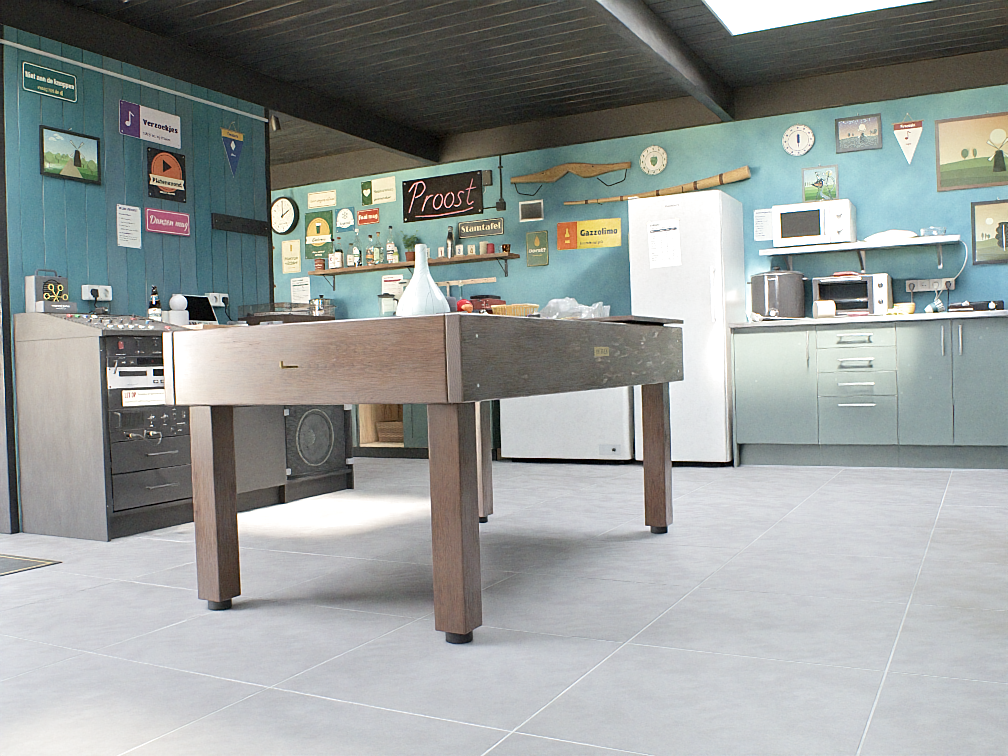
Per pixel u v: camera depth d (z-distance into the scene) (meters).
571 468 6.044
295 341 2.428
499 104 6.470
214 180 5.212
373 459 7.052
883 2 4.782
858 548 3.257
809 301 6.103
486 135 7.138
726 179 6.228
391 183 7.618
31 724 1.817
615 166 6.654
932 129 5.711
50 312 4.075
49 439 4.000
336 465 5.253
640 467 5.972
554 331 2.654
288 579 3.071
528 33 5.076
